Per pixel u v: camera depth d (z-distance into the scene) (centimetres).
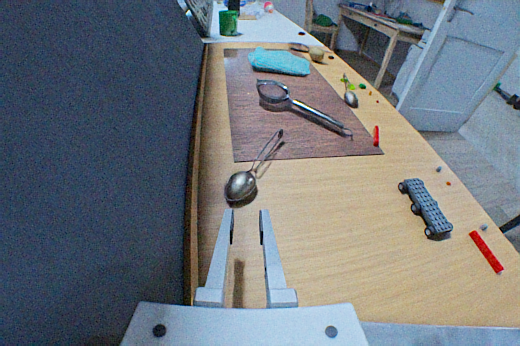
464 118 175.0
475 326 17.9
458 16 105.7
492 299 19.8
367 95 52.9
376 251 24.4
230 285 21.3
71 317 9.5
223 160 33.3
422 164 36.0
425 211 26.8
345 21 289.6
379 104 50.2
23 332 7.2
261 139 36.8
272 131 38.4
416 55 179.8
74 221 12.1
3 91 9.8
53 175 11.7
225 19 76.1
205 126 38.8
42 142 11.6
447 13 104.5
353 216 27.8
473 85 148.4
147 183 20.9
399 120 46.0
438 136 179.1
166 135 27.6
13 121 10.0
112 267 13.5
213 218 26.6
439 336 16.8
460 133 188.8
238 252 23.9
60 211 11.4
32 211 9.8
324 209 28.4
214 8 140.9
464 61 131.4
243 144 35.7
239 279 21.8
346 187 31.2
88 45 18.1
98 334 10.4
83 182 13.8
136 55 26.5
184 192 26.8
